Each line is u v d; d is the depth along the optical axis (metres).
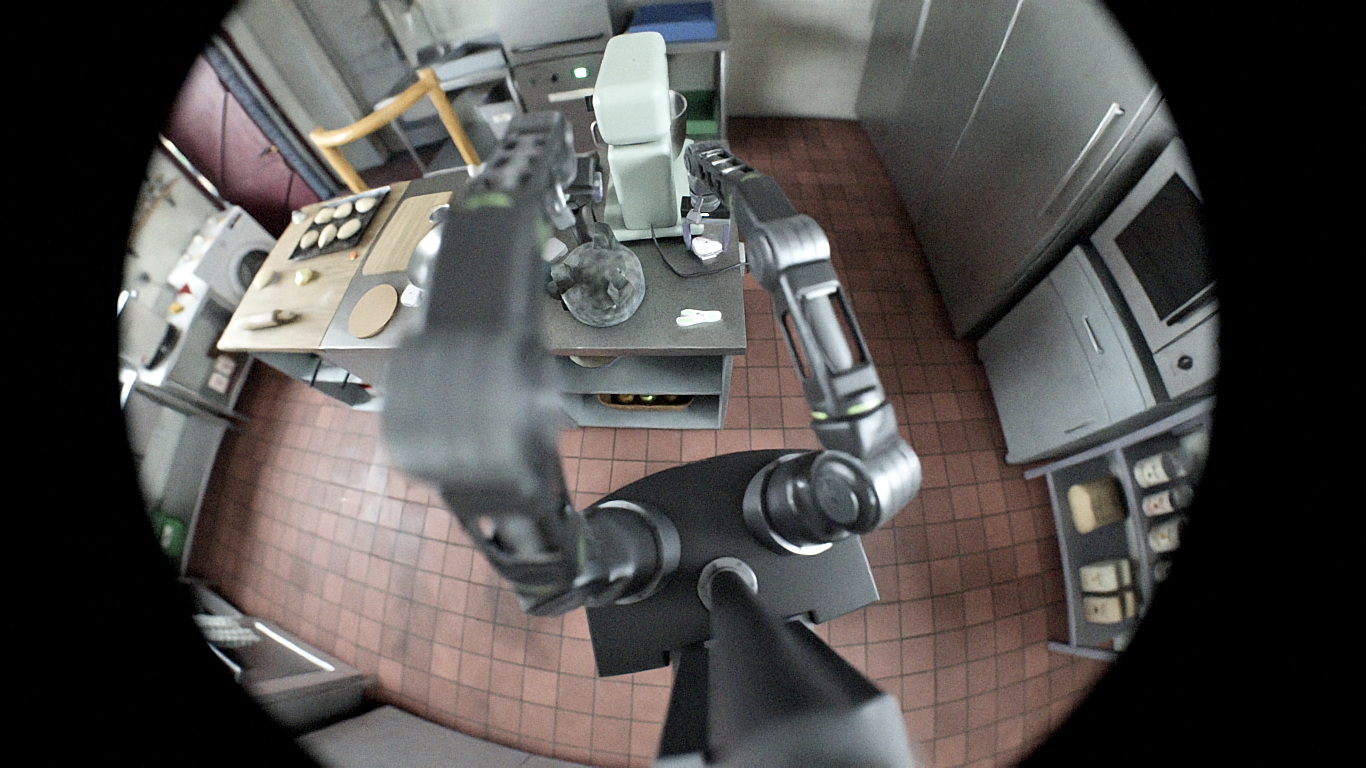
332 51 2.234
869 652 1.113
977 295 1.418
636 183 0.813
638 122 0.677
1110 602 0.779
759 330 1.847
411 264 0.876
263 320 0.955
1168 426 0.665
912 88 1.735
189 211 1.629
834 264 2.012
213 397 1.731
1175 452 0.709
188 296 1.533
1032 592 1.090
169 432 1.506
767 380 1.714
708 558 0.539
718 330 0.832
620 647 0.480
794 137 2.653
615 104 0.642
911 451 0.397
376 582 1.355
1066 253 1.045
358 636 1.223
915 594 1.193
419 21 2.061
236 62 1.700
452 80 1.923
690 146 0.673
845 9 2.002
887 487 0.364
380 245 1.092
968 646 1.047
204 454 1.516
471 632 1.255
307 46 2.024
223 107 1.283
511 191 0.247
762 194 0.496
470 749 0.880
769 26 2.188
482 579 1.368
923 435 1.505
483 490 0.198
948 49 1.338
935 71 1.486
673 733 0.240
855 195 2.284
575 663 1.192
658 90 0.631
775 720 0.078
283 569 1.364
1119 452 0.854
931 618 1.134
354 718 0.827
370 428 1.755
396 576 1.372
